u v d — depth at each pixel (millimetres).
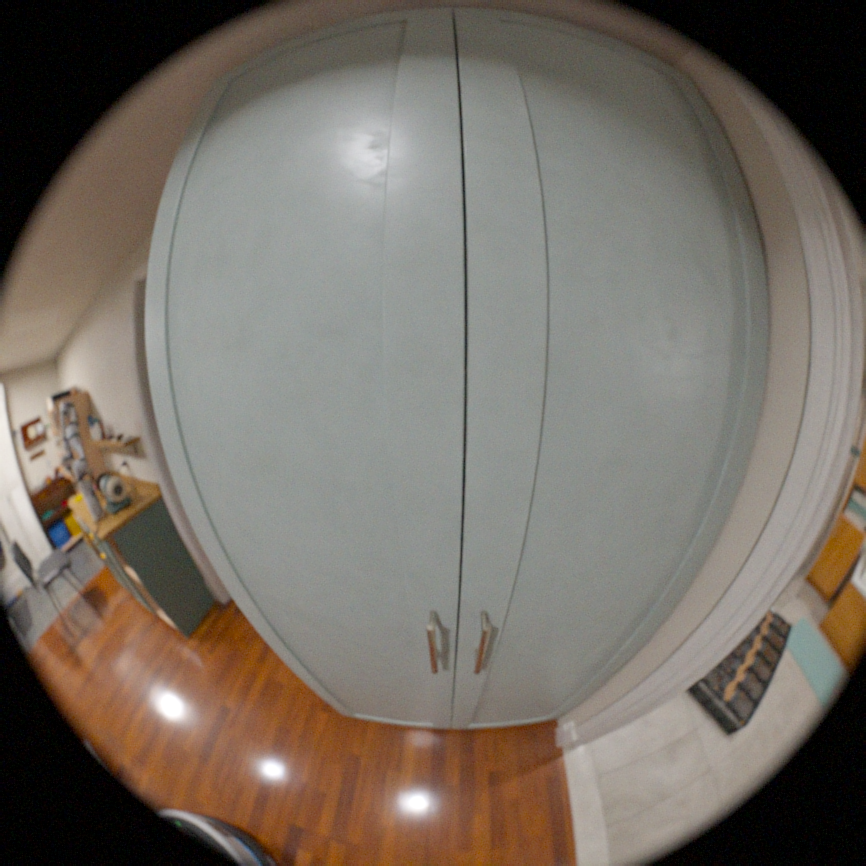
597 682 482
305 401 245
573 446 251
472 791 400
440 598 321
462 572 302
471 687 449
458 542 285
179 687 498
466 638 359
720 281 170
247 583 363
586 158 144
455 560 295
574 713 596
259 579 353
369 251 196
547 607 338
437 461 253
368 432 254
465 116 130
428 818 268
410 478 260
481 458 250
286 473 275
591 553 299
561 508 276
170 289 195
